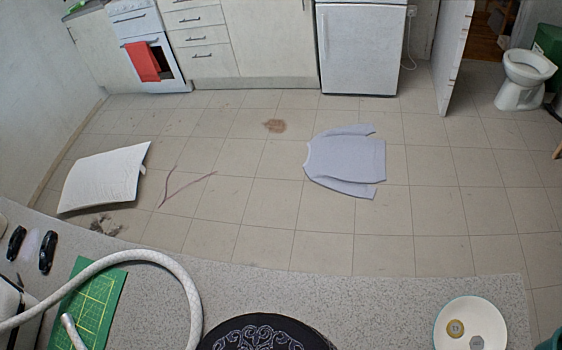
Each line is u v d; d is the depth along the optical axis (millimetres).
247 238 1332
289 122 1883
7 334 176
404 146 1718
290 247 1303
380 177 1556
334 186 1522
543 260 1175
